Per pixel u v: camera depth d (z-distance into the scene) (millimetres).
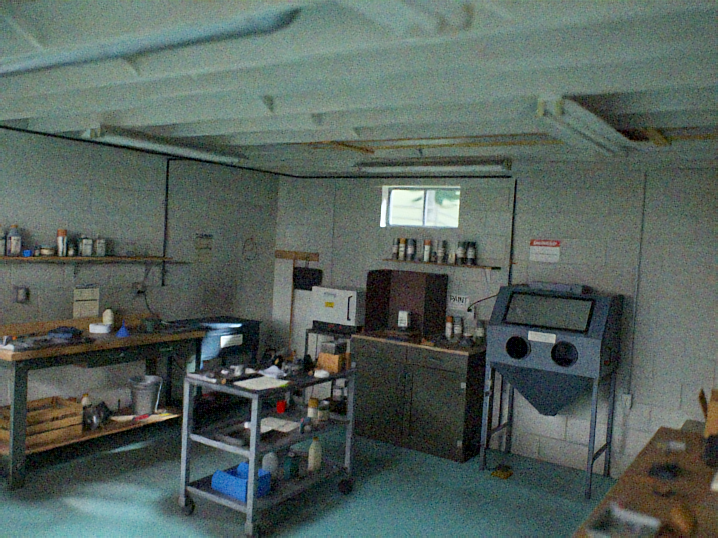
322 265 6567
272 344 6948
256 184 6598
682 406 4758
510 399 5434
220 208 6211
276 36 2267
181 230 5837
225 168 6226
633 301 4937
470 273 5674
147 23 2026
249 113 3439
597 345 4512
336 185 6460
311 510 4120
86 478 4426
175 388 5918
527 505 4396
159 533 3697
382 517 4077
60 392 4981
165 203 5622
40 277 4775
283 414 4523
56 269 4874
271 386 3768
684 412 4751
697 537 1460
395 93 2943
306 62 2573
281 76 2645
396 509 4209
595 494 4664
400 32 1673
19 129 4258
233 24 2086
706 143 3695
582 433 5158
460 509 4267
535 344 4755
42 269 4783
